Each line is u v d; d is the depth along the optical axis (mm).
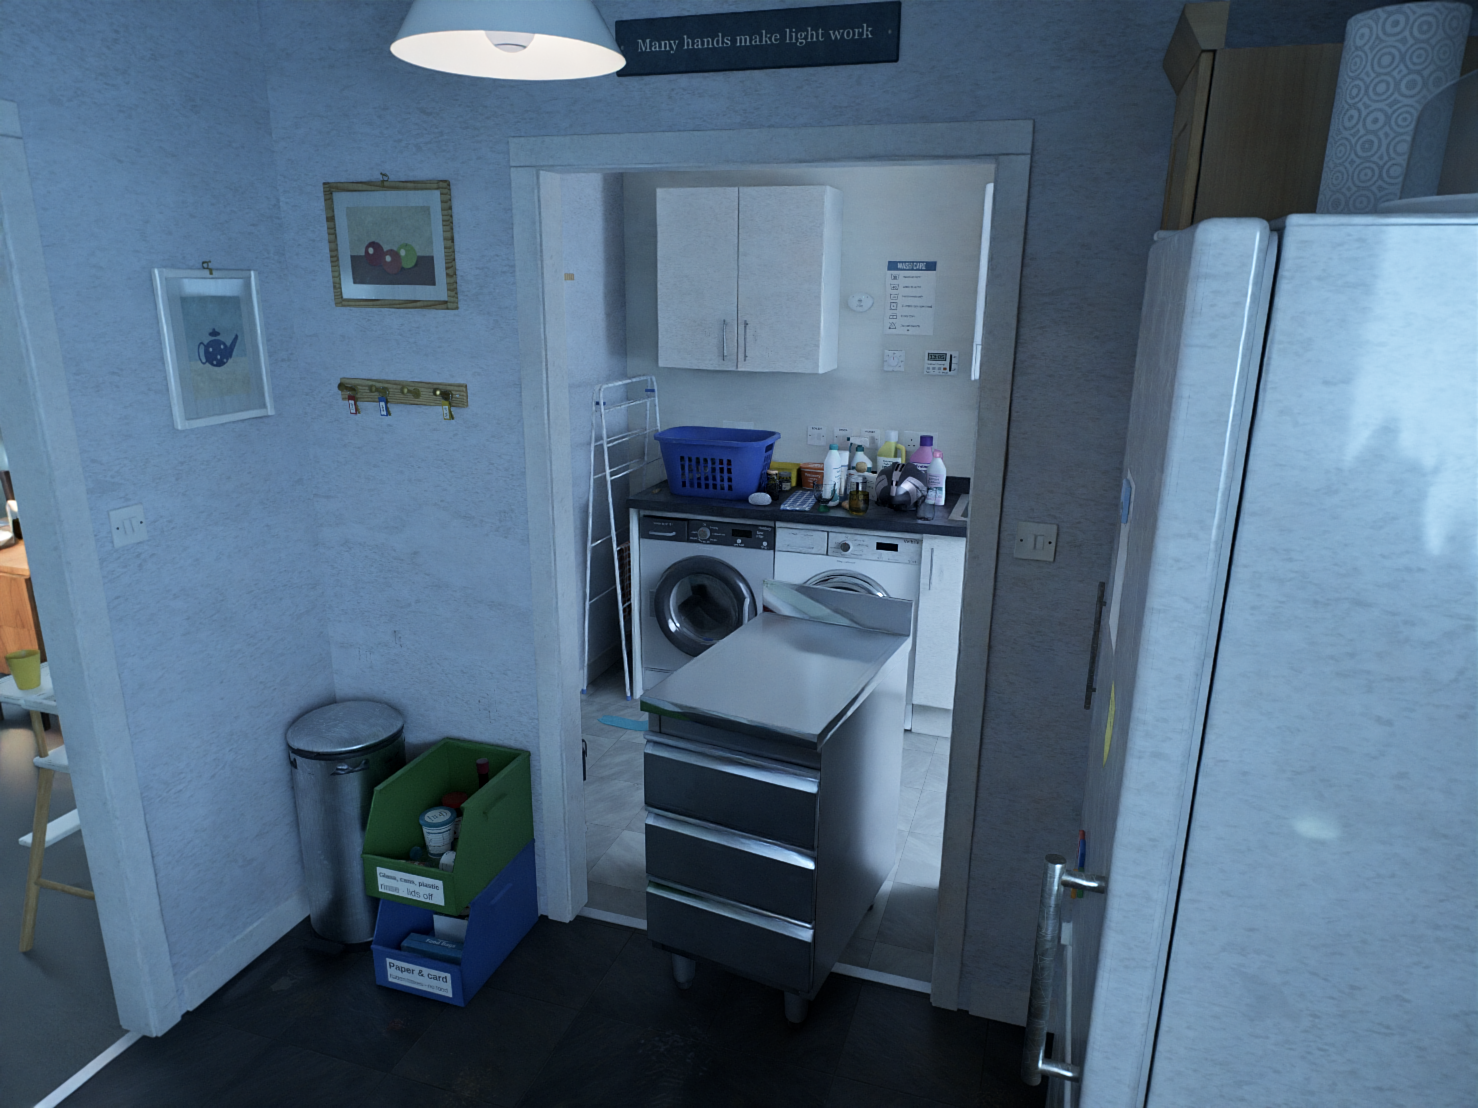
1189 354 825
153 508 2266
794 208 3875
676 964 2565
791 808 2223
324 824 2609
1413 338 772
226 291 2390
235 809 2590
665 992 2585
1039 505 2143
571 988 2596
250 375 2486
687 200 3998
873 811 2627
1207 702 920
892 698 2647
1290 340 798
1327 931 916
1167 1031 992
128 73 2103
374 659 2836
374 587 2767
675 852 2405
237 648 2543
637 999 2559
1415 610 822
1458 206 828
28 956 2692
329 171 2464
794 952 2321
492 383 2480
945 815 2408
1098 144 1926
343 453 2679
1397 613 827
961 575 3787
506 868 2649
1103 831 1101
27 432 2003
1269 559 846
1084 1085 1043
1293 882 913
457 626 2714
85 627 2119
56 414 2012
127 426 2182
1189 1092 1002
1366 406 794
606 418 4460
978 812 2379
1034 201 1988
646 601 4283
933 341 4153
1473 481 785
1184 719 905
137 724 2282
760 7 2051
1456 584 808
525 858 2752
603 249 4270
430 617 2734
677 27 2099
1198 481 848
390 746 2646
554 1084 2288
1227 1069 983
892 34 1974
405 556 2705
